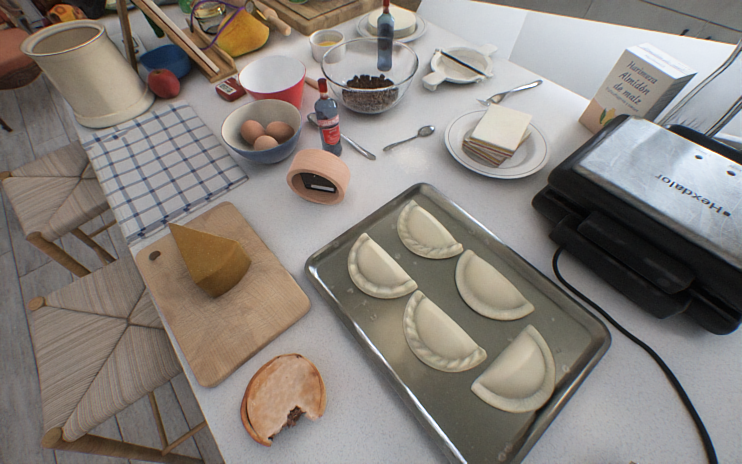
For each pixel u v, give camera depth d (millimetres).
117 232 1621
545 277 449
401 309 445
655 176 420
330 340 426
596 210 431
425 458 353
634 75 533
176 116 687
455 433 363
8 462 1097
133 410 1175
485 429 364
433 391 387
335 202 541
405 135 647
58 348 664
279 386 366
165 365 640
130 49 727
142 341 672
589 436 360
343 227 526
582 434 361
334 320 441
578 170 439
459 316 437
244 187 581
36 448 1117
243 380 401
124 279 751
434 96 717
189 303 444
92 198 890
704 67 927
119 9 683
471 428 365
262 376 375
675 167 429
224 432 371
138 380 626
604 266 436
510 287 425
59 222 846
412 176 585
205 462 1082
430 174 586
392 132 653
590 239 434
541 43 1037
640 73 523
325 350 419
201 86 763
